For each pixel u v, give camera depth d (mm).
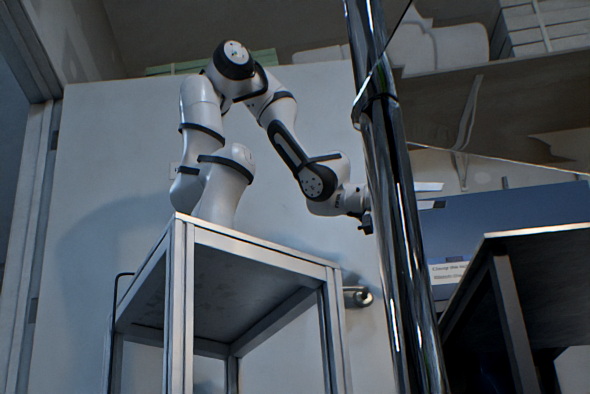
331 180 1414
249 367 1597
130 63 3056
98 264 1781
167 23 2838
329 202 1524
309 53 2373
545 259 1116
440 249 1714
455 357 2067
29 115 2170
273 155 1869
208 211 1258
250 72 1386
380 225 291
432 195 2461
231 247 1005
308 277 1079
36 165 2056
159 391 1599
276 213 1782
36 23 1902
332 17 2805
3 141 3598
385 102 312
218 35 2899
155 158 1917
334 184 1423
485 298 1268
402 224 282
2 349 1789
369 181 307
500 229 1699
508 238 1049
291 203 1790
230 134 1922
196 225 982
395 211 285
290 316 1236
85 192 1894
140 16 2803
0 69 3094
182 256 952
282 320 1254
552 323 1388
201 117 1332
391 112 311
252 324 1355
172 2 2735
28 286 1848
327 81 1965
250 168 1276
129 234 1811
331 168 1424
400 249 277
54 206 1885
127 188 1881
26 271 1870
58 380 1645
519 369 978
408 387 255
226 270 1123
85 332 1695
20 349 1766
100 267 1776
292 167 1451
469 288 1207
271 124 1437
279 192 1811
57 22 2126
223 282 1167
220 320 1335
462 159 2498
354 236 1721
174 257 935
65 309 1732
